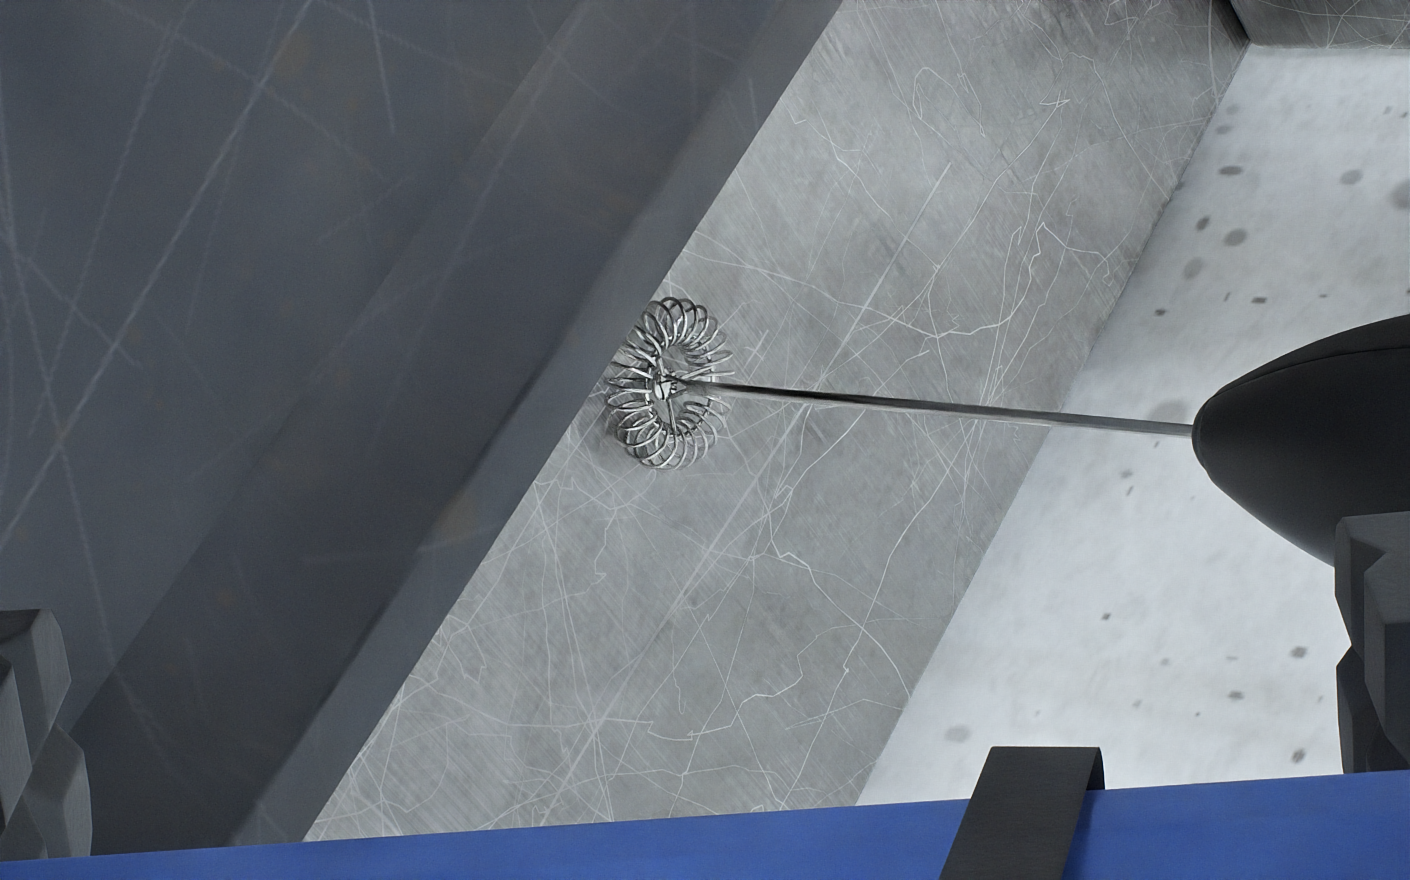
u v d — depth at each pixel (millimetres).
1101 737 558
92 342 422
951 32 561
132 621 430
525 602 491
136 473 429
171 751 429
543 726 496
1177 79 615
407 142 461
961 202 566
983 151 570
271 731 432
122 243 424
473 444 454
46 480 418
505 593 487
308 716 433
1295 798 137
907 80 552
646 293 476
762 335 528
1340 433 412
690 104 485
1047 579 587
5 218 410
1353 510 414
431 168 465
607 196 476
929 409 474
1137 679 562
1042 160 584
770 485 533
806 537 541
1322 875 131
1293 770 534
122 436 427
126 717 428
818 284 538
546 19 481
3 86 408
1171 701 555
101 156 421
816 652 545
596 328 469
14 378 413
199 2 431
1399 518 184
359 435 453
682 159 480
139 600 431
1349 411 412
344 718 437
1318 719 538
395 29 458
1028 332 584
